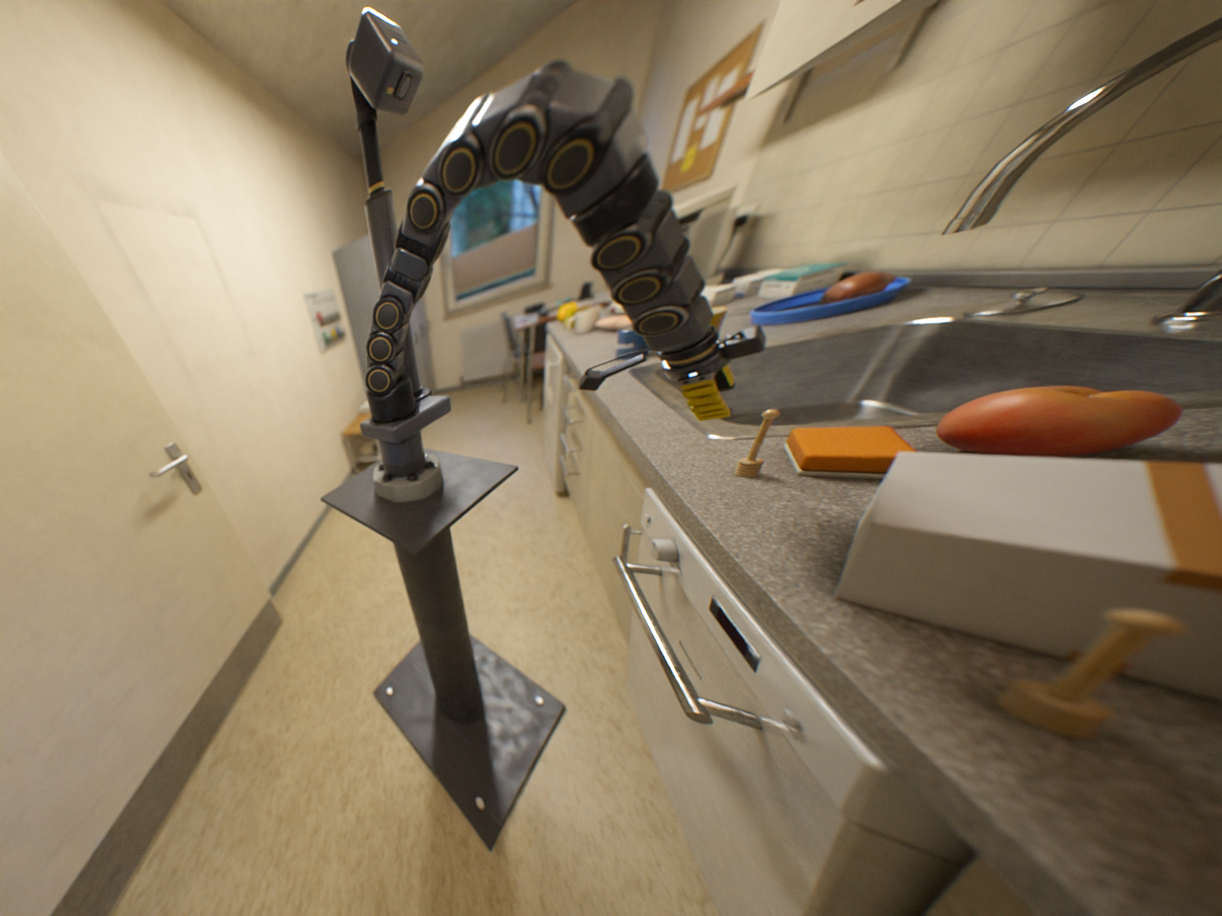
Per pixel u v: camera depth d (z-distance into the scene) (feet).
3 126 3.368
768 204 4.629
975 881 1.154
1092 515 1.081
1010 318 2.453
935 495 1.195
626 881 2.712
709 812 2.160
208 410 4.987
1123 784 0.947
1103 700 1.047
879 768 1.142
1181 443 1.575
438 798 3.225
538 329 8.078
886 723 1.056
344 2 5.905
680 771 2.422
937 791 0.995
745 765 1.720
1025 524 1.084
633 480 2.802
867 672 1.123
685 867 2.722
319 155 8.721
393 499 2.303
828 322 3.066
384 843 3.109
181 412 4.581
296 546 6.843
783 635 1.301
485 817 3.037
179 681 3.822
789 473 1.791
